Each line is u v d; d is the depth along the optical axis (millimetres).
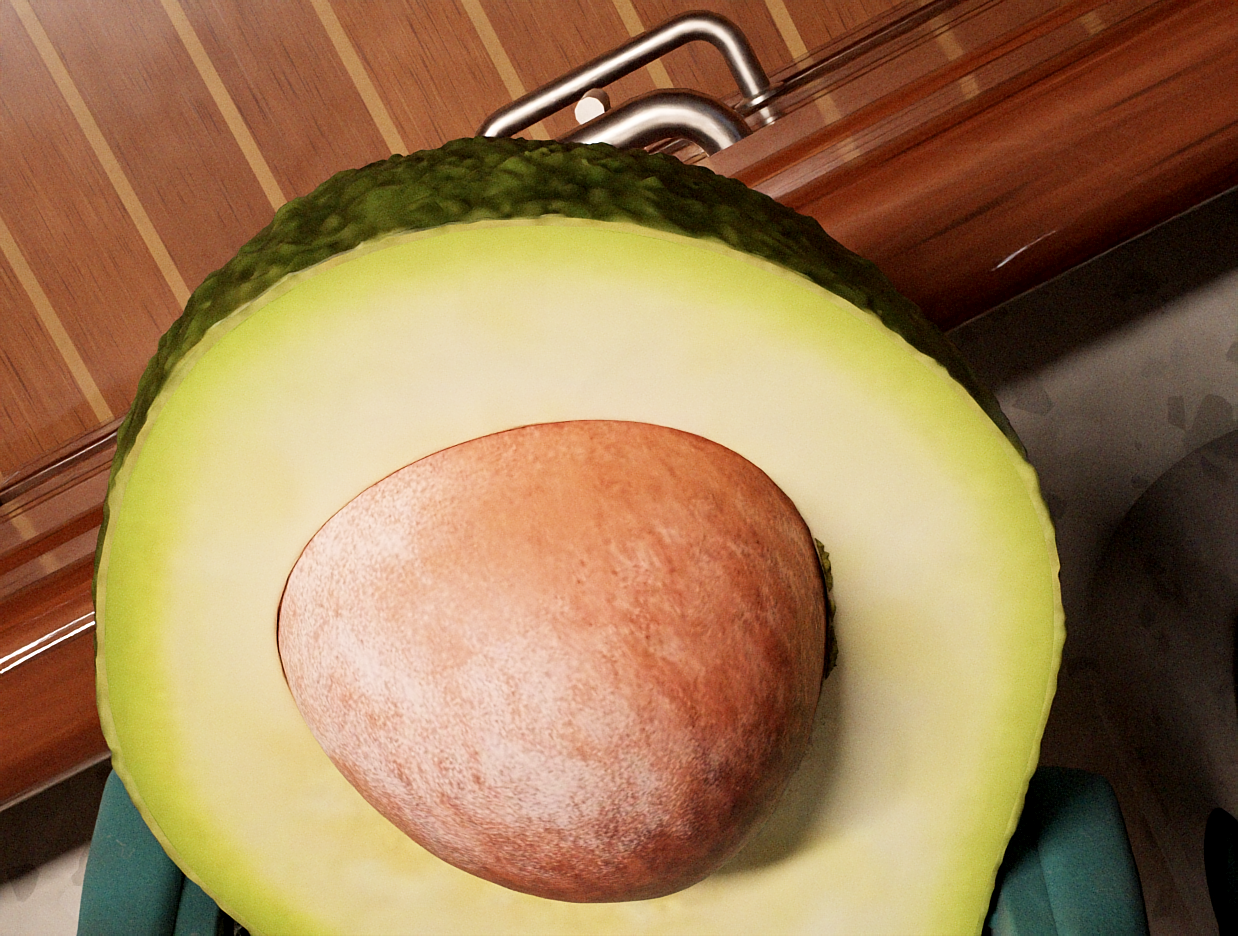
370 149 1181
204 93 1180
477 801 177
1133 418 281
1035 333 279
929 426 179
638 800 178
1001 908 212
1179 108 241
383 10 1169
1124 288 278
